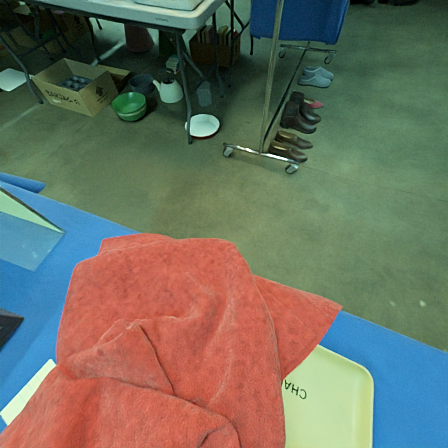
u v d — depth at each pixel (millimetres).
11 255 394
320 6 1079
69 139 1695
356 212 1270
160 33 2195
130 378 266
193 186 1414
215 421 230
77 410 244
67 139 1696
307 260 1137
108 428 244
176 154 1568
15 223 428
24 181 644
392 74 1957
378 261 1120
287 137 1524
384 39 2267
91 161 1566
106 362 267
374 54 2140
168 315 326
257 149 1562
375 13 2564
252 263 1140
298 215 1275
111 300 330
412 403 275
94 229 415
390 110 1717
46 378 264
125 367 265
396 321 982
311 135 1614
